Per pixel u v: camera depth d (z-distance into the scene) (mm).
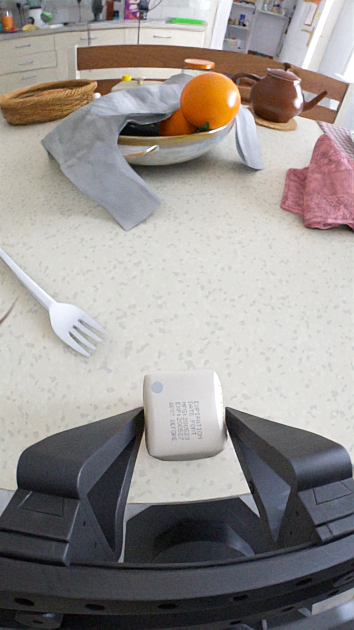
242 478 170
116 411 172
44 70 1115
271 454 73
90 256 239
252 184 378
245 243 306
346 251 349
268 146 469
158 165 319
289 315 267
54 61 1094
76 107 383
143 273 247
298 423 208
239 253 295
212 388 111
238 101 272
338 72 1710
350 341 269
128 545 189
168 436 93
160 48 679
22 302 188
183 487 155
